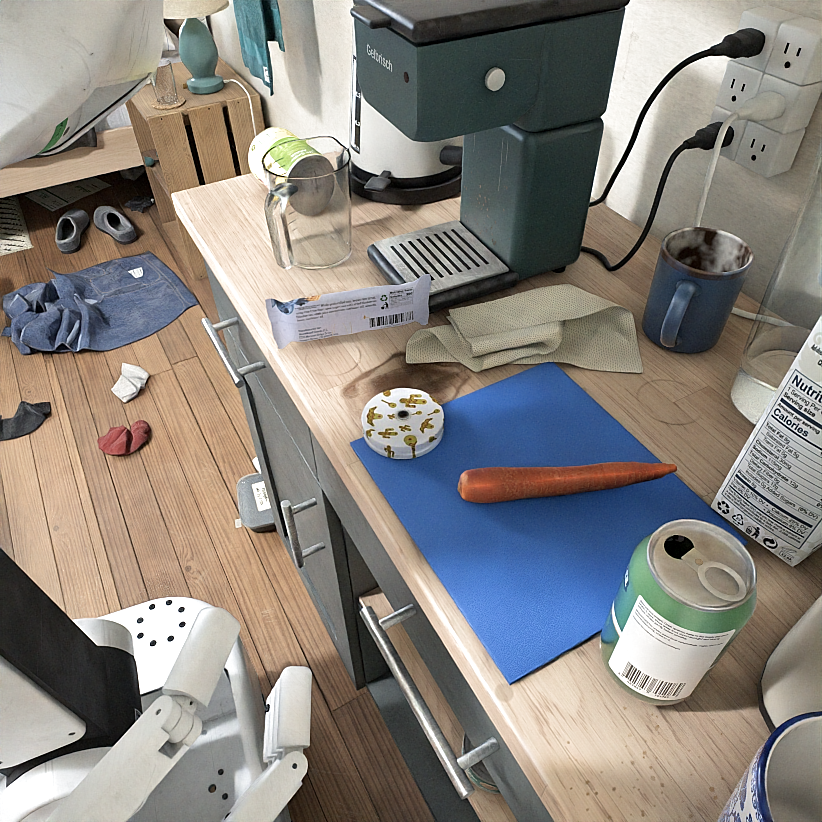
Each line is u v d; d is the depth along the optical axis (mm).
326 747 1255
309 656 1379
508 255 711
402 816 1173
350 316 653
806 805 363
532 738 409
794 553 469
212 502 1659
